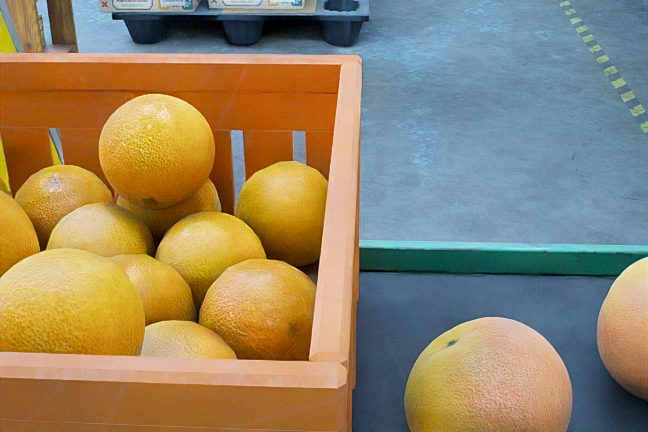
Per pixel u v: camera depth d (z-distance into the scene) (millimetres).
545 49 3494
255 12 3452
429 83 3163
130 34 3582
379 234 2224
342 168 468
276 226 600
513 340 514
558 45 3538
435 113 2917
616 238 2198
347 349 337
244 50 3501
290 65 624
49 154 672
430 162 2589
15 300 382
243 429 334
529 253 739
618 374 584
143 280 501
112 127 561
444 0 4129
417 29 3731
